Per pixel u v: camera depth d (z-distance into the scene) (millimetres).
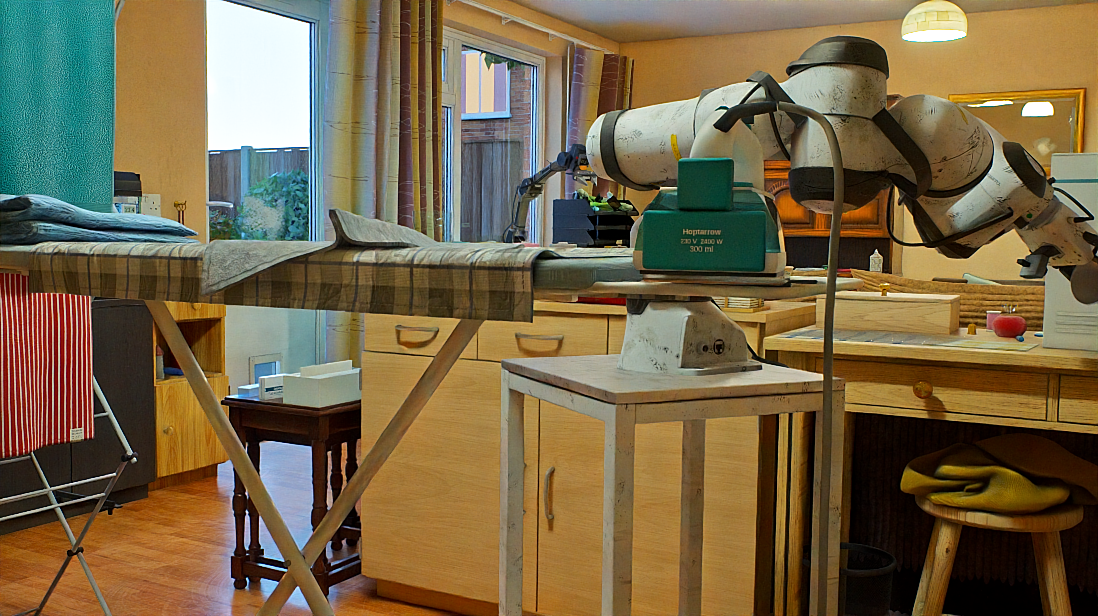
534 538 2384
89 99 1868
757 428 2108
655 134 1469
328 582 2609
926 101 1264
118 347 3467
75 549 2108
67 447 3318
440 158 5299
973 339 2021
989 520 1859
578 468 2318
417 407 1187
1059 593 1856
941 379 1879
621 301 2266
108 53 1899
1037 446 1942
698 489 1846
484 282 903
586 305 2273
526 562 2399
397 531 2576
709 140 846
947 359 1836
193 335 4011
